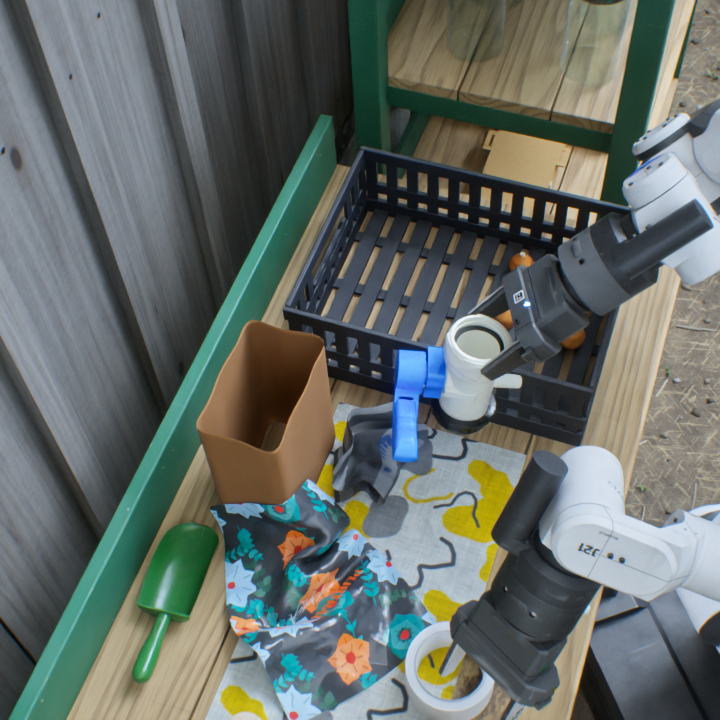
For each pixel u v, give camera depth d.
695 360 2.493
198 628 1.342
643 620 1.972
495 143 2.128
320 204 1.704
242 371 1.343
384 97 1.743
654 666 1.927
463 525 1.399
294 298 1.447
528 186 1.532
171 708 1.290
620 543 0.971
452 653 1.147
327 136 1.665
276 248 1.574
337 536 1.350
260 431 1.476
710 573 0.999
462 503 1.415
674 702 1.891
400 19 1.807
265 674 1.306
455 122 2.206
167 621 1.324
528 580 1.032
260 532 1.383
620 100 1.562
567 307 1.191
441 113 1.761
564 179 2.110
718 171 1.340
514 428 1.470
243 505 1.358
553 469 1.005
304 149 1.631
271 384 1.428
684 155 1.357
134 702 1.296
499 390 1.414
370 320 1.580
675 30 1.764
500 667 1.092
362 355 1.459
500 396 1.424
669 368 2.484
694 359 2.494
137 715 1.288
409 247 1.634
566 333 1.217
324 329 1.437
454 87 1.716
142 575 1.383
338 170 1.741
